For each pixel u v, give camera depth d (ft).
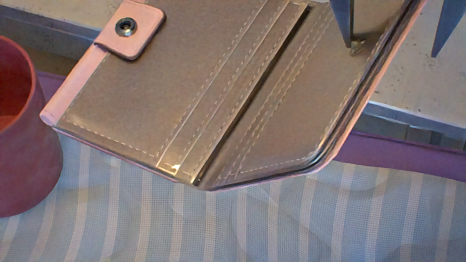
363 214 2.378
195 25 1.451
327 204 2.393
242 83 1.398
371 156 2.471
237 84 1.398
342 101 1.147
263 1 1.460
